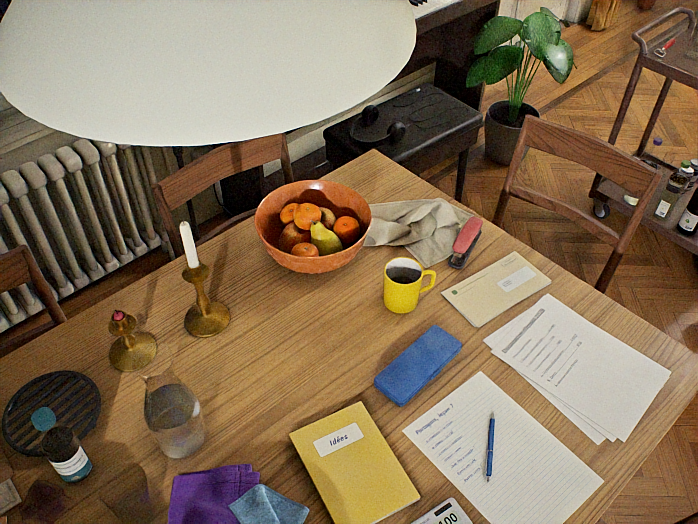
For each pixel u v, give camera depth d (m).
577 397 1.191
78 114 0.452
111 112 0.446
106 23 0.446
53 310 1.406
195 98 0.443
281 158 1.665
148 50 0.440
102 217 2.209
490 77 2.559
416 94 2.409
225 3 0.449
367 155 1.726
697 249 2.359
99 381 1.210
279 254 1.317
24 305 2.109
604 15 3.825
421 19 2.393
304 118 0.467
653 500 1.811
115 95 0.445
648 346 1.279
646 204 1.554
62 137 2.002
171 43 0.439
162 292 1.371
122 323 1.174
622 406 1.177
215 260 1.441
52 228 2.077
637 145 3.057
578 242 2.572
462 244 1.400
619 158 1.560
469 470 1.089
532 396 1.195
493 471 1.088
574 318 1.326
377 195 1.607
